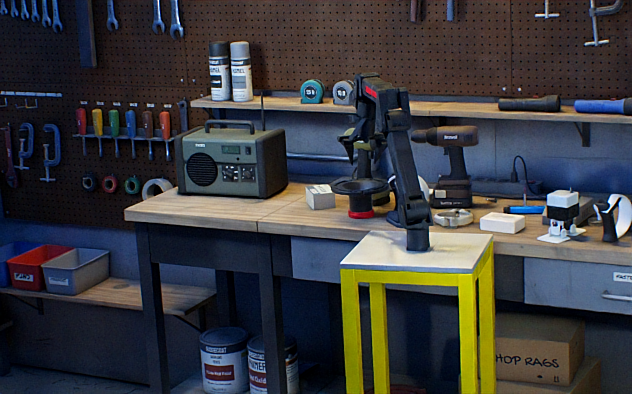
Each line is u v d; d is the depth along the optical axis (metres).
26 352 5.339
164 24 4.559
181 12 4.531
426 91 4.171
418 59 4.156
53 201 5.028
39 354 5.307
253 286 4.718
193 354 4.930
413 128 4.254
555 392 3.776
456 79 4.112
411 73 4.180
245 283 4.731
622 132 3.930
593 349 4.156
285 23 4.349
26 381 5.211
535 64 3.977
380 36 4.197
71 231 5.058
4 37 4.933
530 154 4.087
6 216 5.163
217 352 4.339
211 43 4.373
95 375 5.192
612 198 3.468
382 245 3.493
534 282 3.551
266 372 4.079
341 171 4.423
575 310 4.151
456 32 4.071
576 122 3.869
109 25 4.664
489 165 4.162
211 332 4.456
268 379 4.082
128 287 4.872
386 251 3.436
